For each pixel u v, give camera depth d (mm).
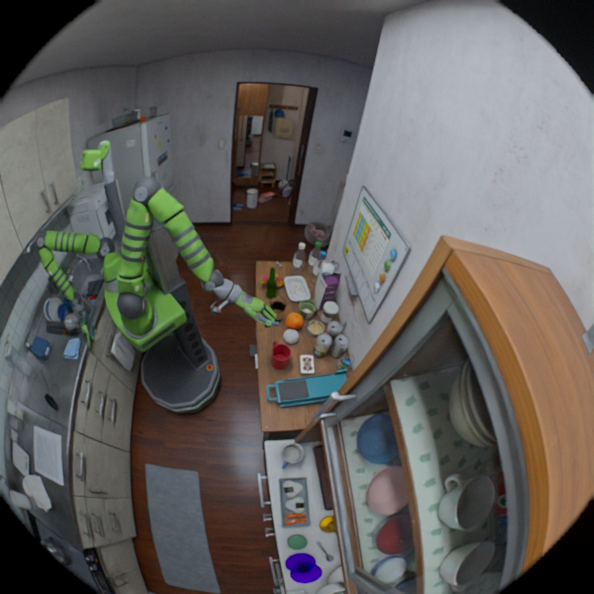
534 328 114
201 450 1406
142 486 1059
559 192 174
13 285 610
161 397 1383
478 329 133
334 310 1196
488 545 87
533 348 100
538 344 104
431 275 185
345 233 1237
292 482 707
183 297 1117
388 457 418
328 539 557
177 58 1339
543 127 149
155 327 884
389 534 300
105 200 1286
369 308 958
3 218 330
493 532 112
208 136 2255
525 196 261
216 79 1707
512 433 86
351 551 267
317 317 1275
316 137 2459
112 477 815
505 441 90
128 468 1051
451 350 317
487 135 308
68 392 719
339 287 1337
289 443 769
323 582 385
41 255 599
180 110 1903
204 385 1518
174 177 2561
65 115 514
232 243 2999
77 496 411
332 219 3356
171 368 1546
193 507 1070
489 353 120
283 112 3372
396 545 264
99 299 1138
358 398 339
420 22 278
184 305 1153
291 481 713
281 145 3934
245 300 803
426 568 113
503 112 232
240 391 1792
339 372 1021
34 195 539
